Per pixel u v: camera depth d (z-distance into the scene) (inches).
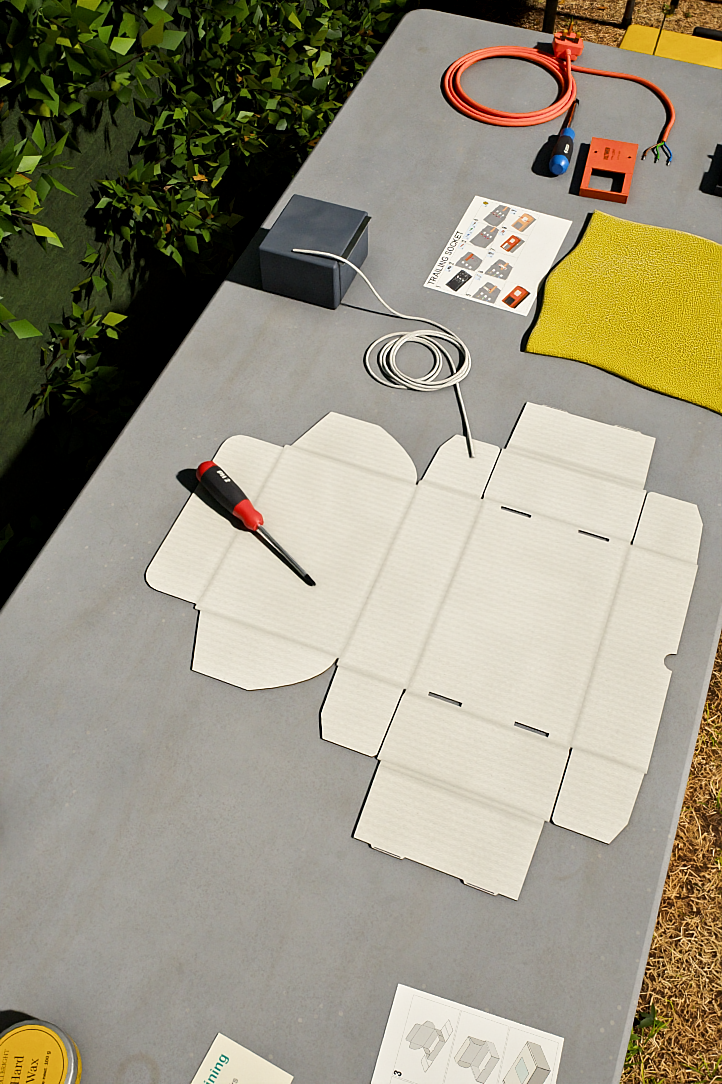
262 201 79.90
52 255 59.34
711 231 57.78
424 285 55.35
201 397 50.94
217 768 40.13
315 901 37.28
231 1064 34.28
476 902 37.24
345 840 38.53
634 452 48.73
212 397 50.94
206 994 35.53
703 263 56.06
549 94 65.20
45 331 61.05
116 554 45.75
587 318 53.72
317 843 38.47
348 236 53.19
